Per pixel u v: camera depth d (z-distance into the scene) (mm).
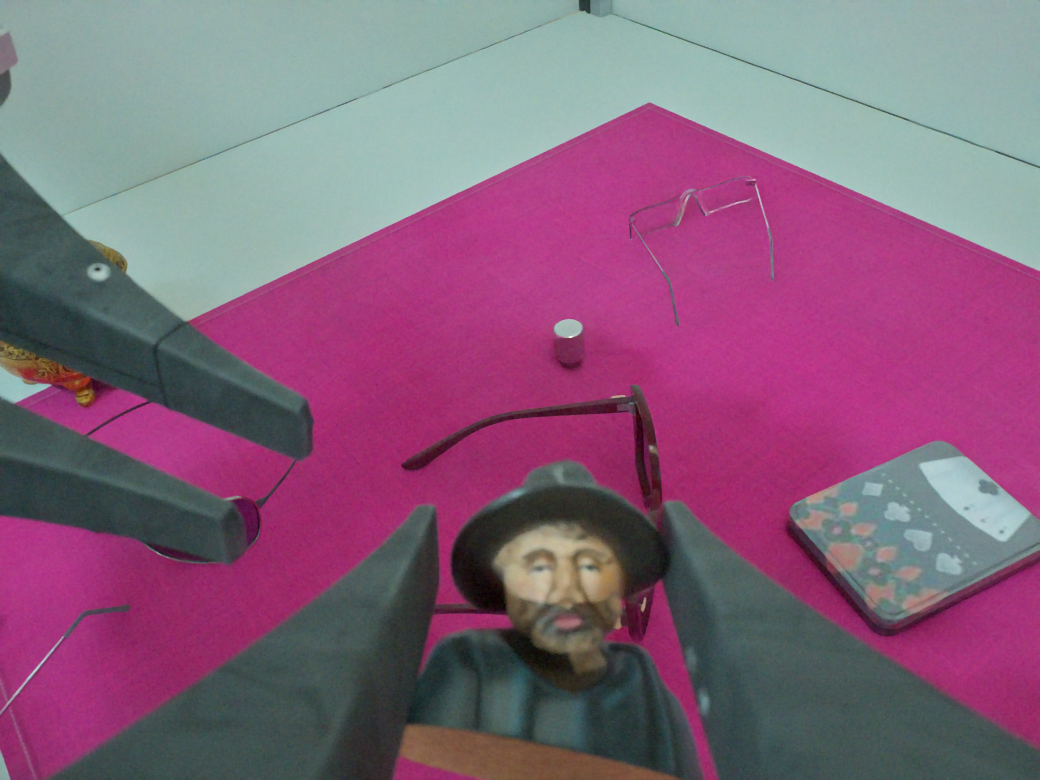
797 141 800
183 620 477
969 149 766
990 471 506
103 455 137
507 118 880
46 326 160
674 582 141
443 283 683
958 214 696
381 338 640
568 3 1056
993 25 710
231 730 83
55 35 733
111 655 465
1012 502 468
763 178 756
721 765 104
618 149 813
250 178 833
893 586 437
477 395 587
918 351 584
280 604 479
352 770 87
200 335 155
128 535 147
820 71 862
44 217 162
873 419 543
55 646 442
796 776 76
